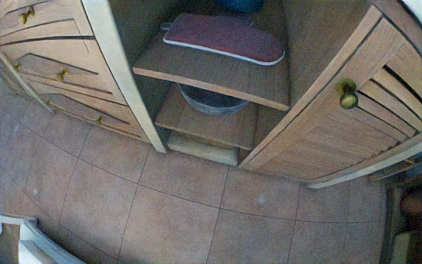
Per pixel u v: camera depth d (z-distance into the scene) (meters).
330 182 0.688
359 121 0.299
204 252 0.664
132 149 0.821
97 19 0.201
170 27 0.364
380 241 0.712
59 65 0.336
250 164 0.676
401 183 0.743
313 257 0.682
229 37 0.357
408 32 0.099
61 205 0.621
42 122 0.782
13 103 0.778
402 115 0.220
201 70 0.332
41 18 0.188
